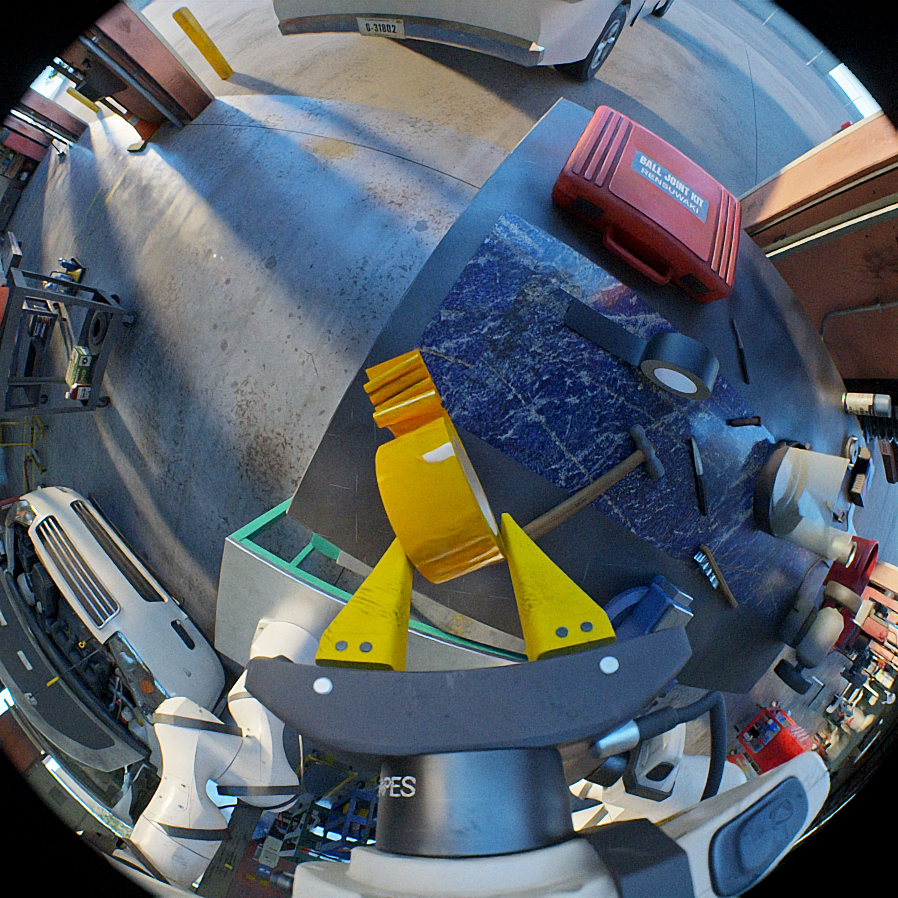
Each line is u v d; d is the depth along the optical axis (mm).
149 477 1504
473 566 154
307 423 1460
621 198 375
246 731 323
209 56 797
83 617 699
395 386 198
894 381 361
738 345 481
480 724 63
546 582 118
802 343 472
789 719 1283
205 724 251
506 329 487
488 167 1321
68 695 439
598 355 489
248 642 584
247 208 1344
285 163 1313
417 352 213
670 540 519
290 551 1526
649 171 366
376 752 56
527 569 127
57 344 1413
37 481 1444
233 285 1393
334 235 1369
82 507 1130
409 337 491
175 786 133
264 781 233
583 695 65
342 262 1384
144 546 1557
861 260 277
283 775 265
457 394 498
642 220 382
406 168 1326
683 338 377
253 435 1469
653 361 417
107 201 1277
